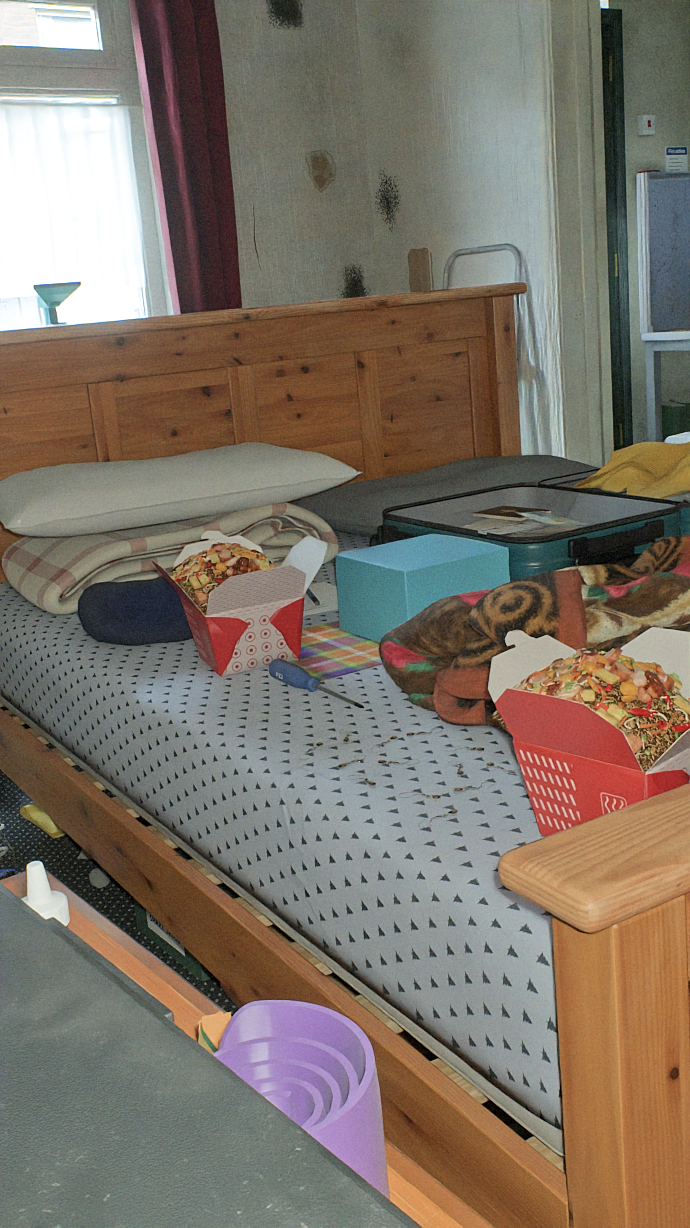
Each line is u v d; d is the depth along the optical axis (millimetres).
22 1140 295
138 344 2789
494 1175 1070
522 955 1055
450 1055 1202
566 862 885
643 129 5674
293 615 1848
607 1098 903
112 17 4302
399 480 2968
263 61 4522
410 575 1847
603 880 854
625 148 5672
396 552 1979
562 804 1189
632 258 5807
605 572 1780
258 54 4506
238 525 2422
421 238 4703
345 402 3103
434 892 1166
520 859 898
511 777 1377
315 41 4637
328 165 4748
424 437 3244
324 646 1951
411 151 4645
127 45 4348
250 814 1481
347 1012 1262
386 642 1688
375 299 3017
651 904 860
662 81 5747
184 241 4308
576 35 4048
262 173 4586
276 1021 451
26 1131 298
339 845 1305
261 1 4482
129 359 2784
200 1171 279
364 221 4885
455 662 1551
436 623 1643
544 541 2063
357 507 2721
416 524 2312
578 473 2700
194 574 1832
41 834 2538
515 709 1158
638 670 1167
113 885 2283
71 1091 311
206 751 1588
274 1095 431
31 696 2229
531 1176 1019
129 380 2801
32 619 2297
